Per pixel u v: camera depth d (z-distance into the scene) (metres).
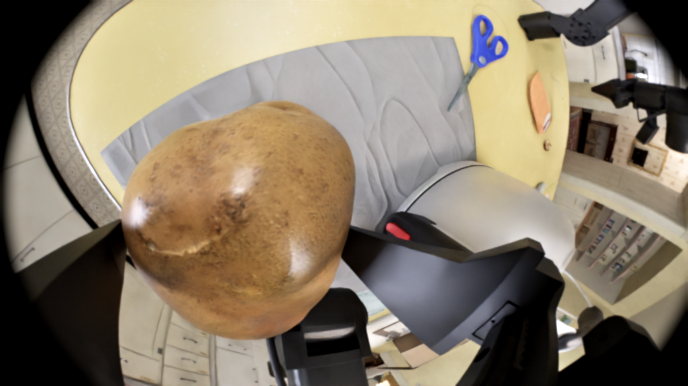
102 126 0.077
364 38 0.130
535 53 0.194
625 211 0.882
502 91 0.211
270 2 0.085
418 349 0.465
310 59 0.129
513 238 0.132
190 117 0.116
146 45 0.062
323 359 0.087
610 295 1.074
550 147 0.343
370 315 0.385
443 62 0.165
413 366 0.451
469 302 0.050
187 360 0.540
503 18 0.144
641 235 0.809
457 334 0.050
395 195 0.230
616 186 1.007
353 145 0.183
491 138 0.246
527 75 0.213
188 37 0.078
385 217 0.242
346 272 0.269
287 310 0.057
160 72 0.084
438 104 0.190
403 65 0.156
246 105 0.130
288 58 0.122
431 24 0.136
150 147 0.111
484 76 0.190
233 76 0.113
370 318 0.400
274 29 0.103
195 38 0.081
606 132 1.699
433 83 0.175
